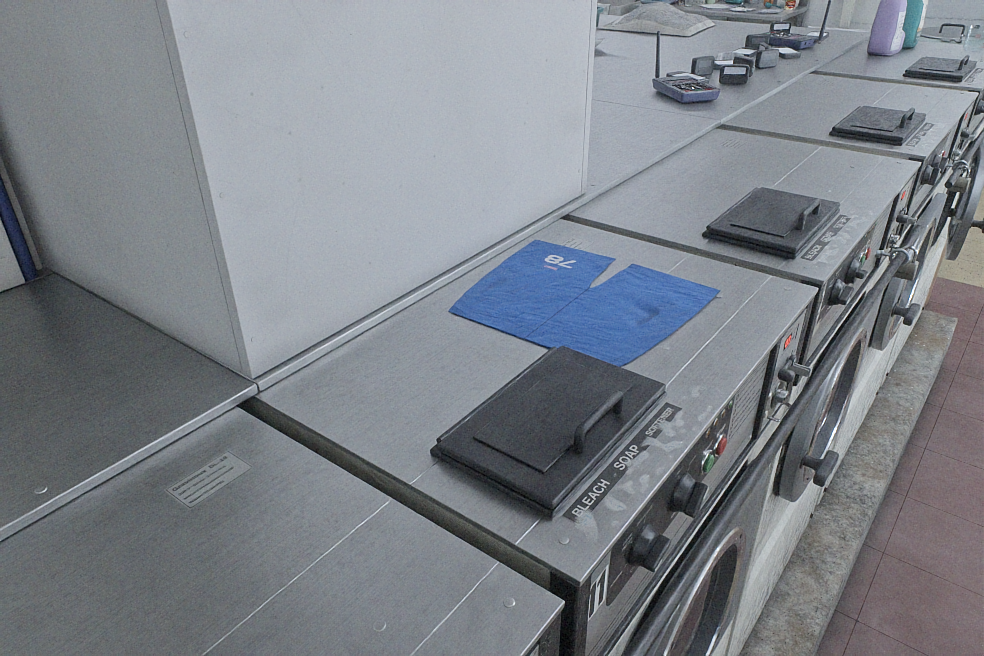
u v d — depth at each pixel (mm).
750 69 2137
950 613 2086
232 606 608
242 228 785
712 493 970
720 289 1068
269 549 659
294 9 754
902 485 2523
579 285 1080
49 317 996
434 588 620
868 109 1815
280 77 765
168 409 816
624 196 1392
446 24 937
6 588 628
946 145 1878
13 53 881
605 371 859
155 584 628
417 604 606
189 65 684
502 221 1177
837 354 1162
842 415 1652
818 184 1430
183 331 922
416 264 1037
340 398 852
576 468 717
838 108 1899
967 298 3634
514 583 623
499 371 895
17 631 592
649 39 2700
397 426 806
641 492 714
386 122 906
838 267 1199
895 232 1583
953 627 2047
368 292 975
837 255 1159
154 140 766
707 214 1310
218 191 748
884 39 2404
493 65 1037
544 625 588
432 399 848
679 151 1619
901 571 2212
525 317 1002
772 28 2659
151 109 743
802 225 1195
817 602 1835
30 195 1041
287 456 766
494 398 820
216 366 888
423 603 607
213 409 817
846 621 2065
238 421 818
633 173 1483
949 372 3094
